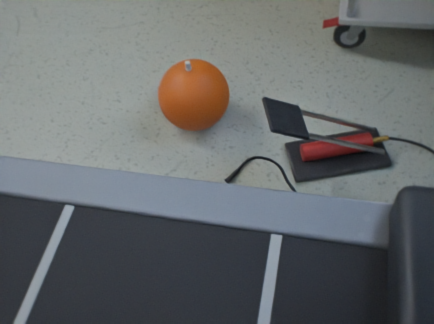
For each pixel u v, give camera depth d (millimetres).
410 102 1292
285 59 1439
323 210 963
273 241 946
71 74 1502
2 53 1599
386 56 1401
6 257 990
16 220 1040
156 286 918
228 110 1345
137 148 1300
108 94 1433
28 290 942
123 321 885
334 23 1370
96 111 1397
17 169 1109
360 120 1274
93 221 1018
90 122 1375
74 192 1054
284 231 947
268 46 1480
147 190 1037
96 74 1489
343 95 1332
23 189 1074
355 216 948
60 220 1028
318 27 1506
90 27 1629
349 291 873
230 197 1004
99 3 1703
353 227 935
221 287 903
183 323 871
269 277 904
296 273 903
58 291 934
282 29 1519
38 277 956
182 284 915
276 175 1202
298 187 1175
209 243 959
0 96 1478
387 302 854
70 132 1360
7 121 1412
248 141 1274
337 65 1401
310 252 925
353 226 936
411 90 1316
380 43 1435
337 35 1398
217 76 1204
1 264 981
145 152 1289
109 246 979
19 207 1059
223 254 942
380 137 1178
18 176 1097
